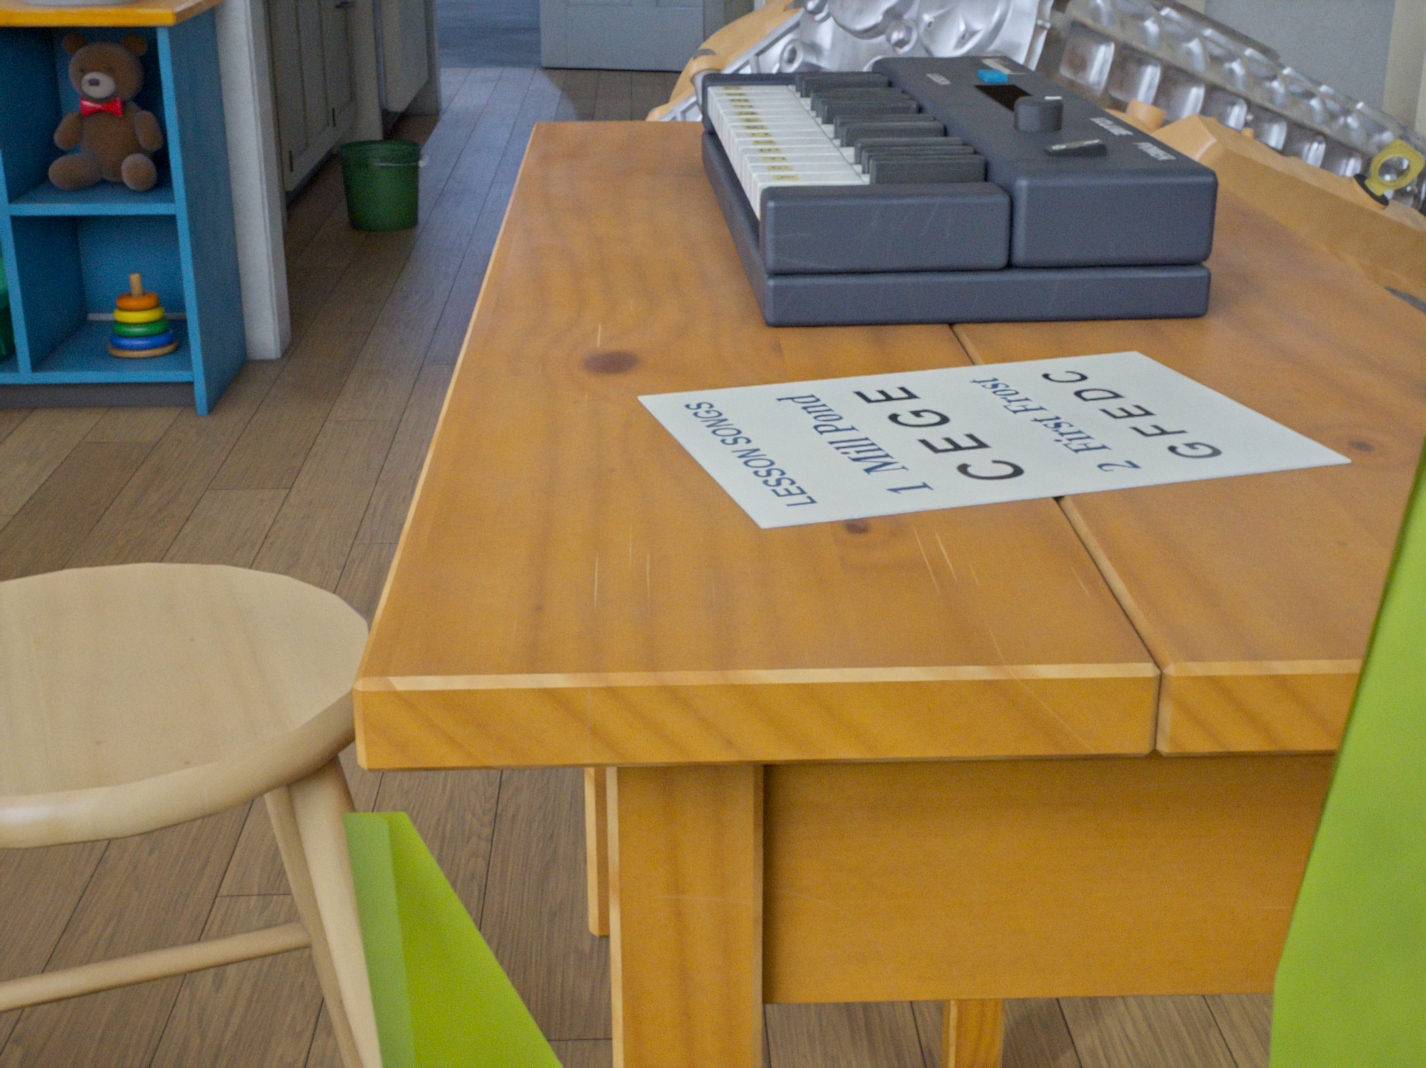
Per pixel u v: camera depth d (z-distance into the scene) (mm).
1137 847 575
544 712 472
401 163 4581
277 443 3080
